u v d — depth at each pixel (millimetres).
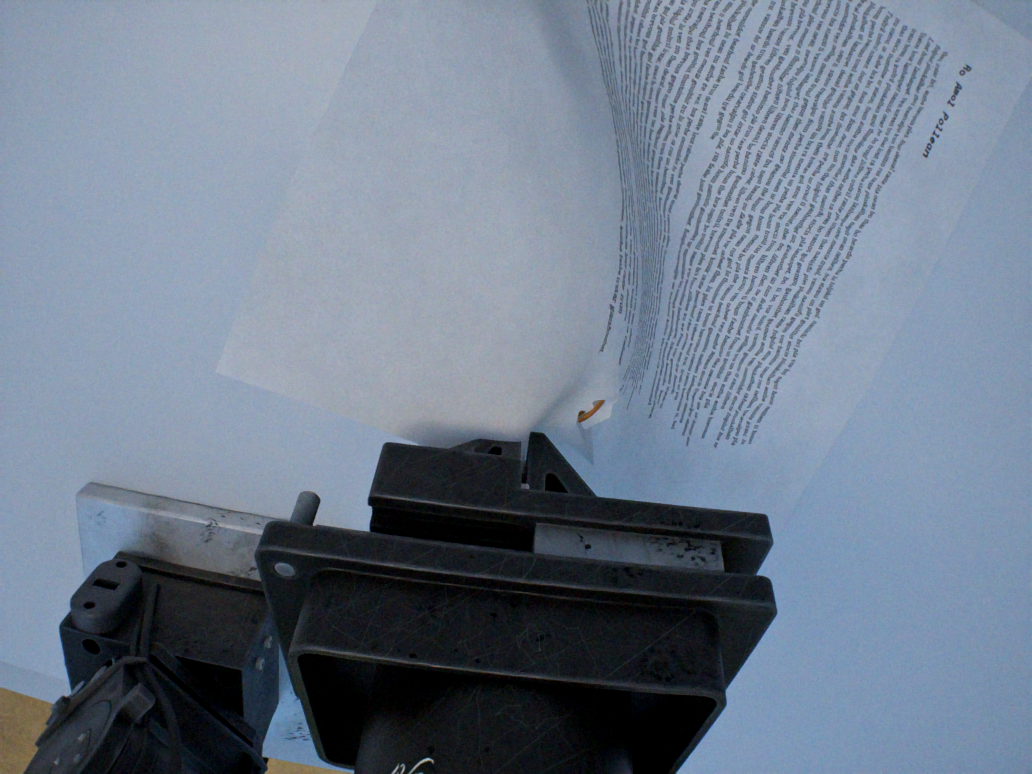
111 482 371
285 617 155
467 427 194
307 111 306
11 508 379
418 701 129
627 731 138
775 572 388
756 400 348
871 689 421
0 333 342
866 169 312
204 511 368
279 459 365
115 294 335
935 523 378
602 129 215
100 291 334
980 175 311
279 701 403
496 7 167
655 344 302
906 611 399
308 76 301
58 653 417
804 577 389
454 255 181
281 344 171
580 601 140
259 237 326
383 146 164
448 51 162
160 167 314
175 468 368
